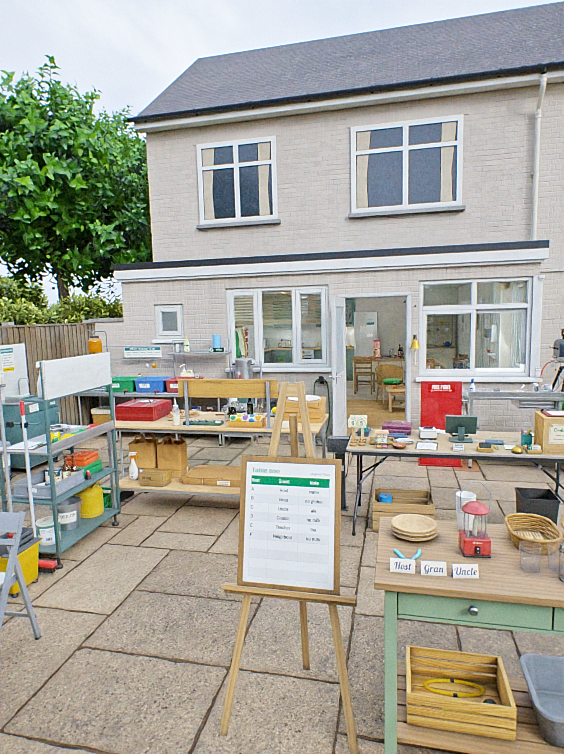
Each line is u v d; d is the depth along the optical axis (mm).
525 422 6809
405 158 7743
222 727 2216
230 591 2227
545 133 7299
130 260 9762
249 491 2234
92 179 9664
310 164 8114
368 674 2562
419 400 7094
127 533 4326
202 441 7437
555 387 7736
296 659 2688
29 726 2294
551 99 7225
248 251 8536
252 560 2196
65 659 2741
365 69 8319
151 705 2397
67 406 7435
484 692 2143
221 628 2972
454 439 4185
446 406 5820
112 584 3500
